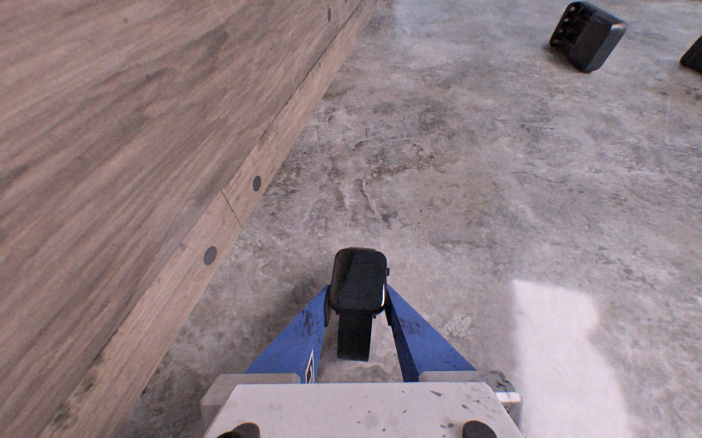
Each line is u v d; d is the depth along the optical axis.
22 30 0.098
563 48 0.504
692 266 0.244
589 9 0.445
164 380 0.192
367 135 0.358
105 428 0.165
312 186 0.303
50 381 0.131
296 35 0.296
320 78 0.391
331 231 0.267
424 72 0.461
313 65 0.357
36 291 0.118
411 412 0.058
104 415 0.163
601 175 0.313
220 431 0.055
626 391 0.187
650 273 0.240
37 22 0.101
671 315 0.218
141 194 0.156
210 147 0.203
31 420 0.126
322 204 0.288
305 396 0.064
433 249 0.255
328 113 0.388
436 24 0.590
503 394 0.076
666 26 0.581
